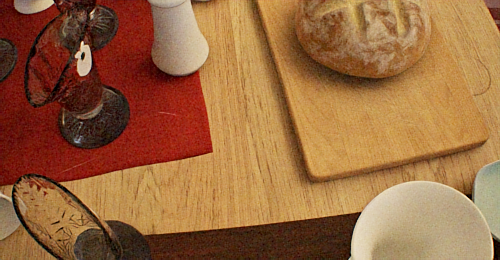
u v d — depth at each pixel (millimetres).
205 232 549
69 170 585
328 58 593
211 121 622
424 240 451
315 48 598
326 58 595
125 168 588
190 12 570
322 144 582
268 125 620
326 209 565
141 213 561
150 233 549
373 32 559
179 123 619
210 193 575
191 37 597
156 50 617
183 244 542
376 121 598
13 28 704
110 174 585
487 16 722
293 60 643
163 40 590
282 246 542
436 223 425
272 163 594
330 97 615
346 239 545
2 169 584
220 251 538
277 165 593
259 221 558
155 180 582
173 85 648
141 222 555
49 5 721
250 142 608
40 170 585
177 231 551
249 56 672
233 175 586
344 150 579
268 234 549
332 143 583
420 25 572
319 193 575
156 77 654
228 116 626
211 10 714
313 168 567
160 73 657
